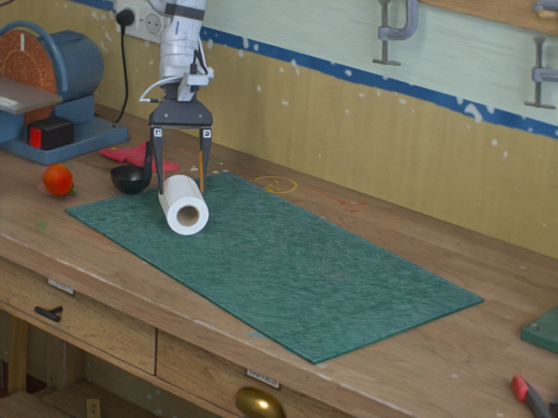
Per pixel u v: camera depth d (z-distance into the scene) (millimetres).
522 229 2483
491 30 2415
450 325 2178
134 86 3009
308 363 2033
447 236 2511
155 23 2905
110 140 2830
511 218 2492
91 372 3364
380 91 2601
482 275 2362
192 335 2151
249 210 2552
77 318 2376
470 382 2009
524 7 2338
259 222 2503
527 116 2415
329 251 2403
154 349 2272
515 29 2384
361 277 2313
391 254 2408
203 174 2481
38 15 3146
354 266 2352
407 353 2081
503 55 2413
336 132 2693
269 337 2097
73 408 3195
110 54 3030
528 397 1946
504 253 2456
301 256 2376
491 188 2502
